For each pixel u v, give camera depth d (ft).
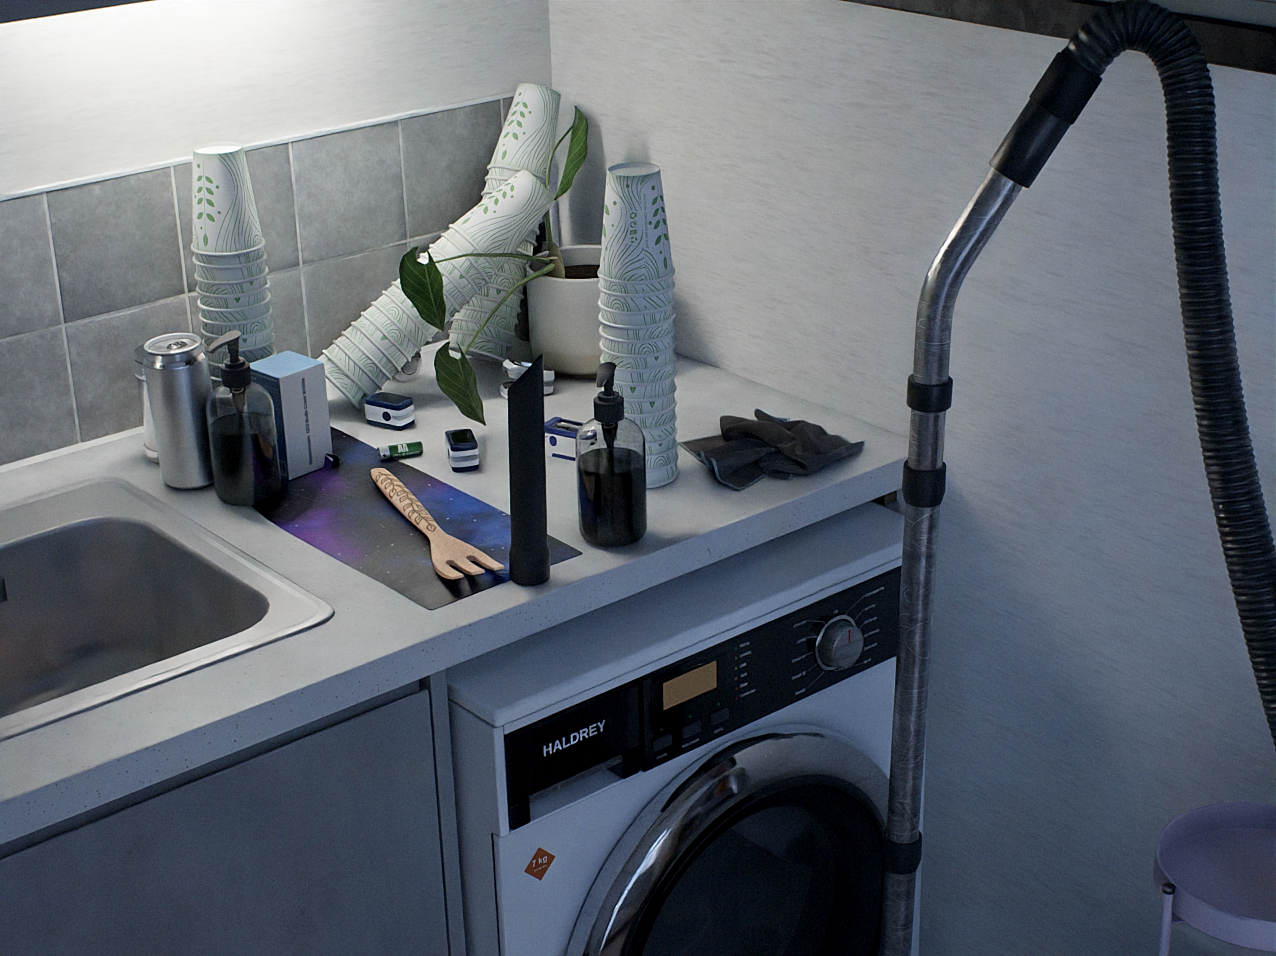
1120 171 6.501
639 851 6.738
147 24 7.390
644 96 8.194
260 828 6.073
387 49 8.067
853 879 7.573
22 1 5.822
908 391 6.131
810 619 7.077
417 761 6.396
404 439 7.666
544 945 6.714
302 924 6.284
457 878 6.651
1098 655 7.134
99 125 7.382
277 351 8.108
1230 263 6.277
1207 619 6.721
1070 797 7.427
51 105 7.245
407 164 8.250
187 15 7.480
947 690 7.775
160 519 7.041
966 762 7.803
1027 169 5.826
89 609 7.152
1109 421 6.812
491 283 8.187
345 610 6.383
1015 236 6.907
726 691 6.903
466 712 6.384
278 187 7.899
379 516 7.023
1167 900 6.034
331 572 6.635
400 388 8.162
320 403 7.340
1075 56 5.728
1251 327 6.282
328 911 6.337
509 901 6.550
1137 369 6.663
